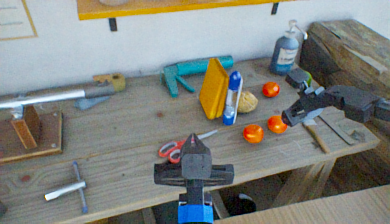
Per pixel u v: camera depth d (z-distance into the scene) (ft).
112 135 2.994
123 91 3.566
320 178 3.480
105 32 3.346
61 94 2.640
